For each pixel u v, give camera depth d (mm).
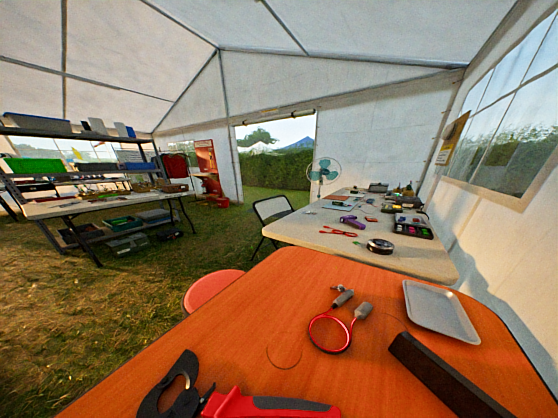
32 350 840
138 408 231
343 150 2167
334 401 242
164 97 3336
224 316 376
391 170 1980
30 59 2097
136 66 2528
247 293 442
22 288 1258
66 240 1746
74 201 1525
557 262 325
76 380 722
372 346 313
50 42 1964
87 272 1437
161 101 3425
